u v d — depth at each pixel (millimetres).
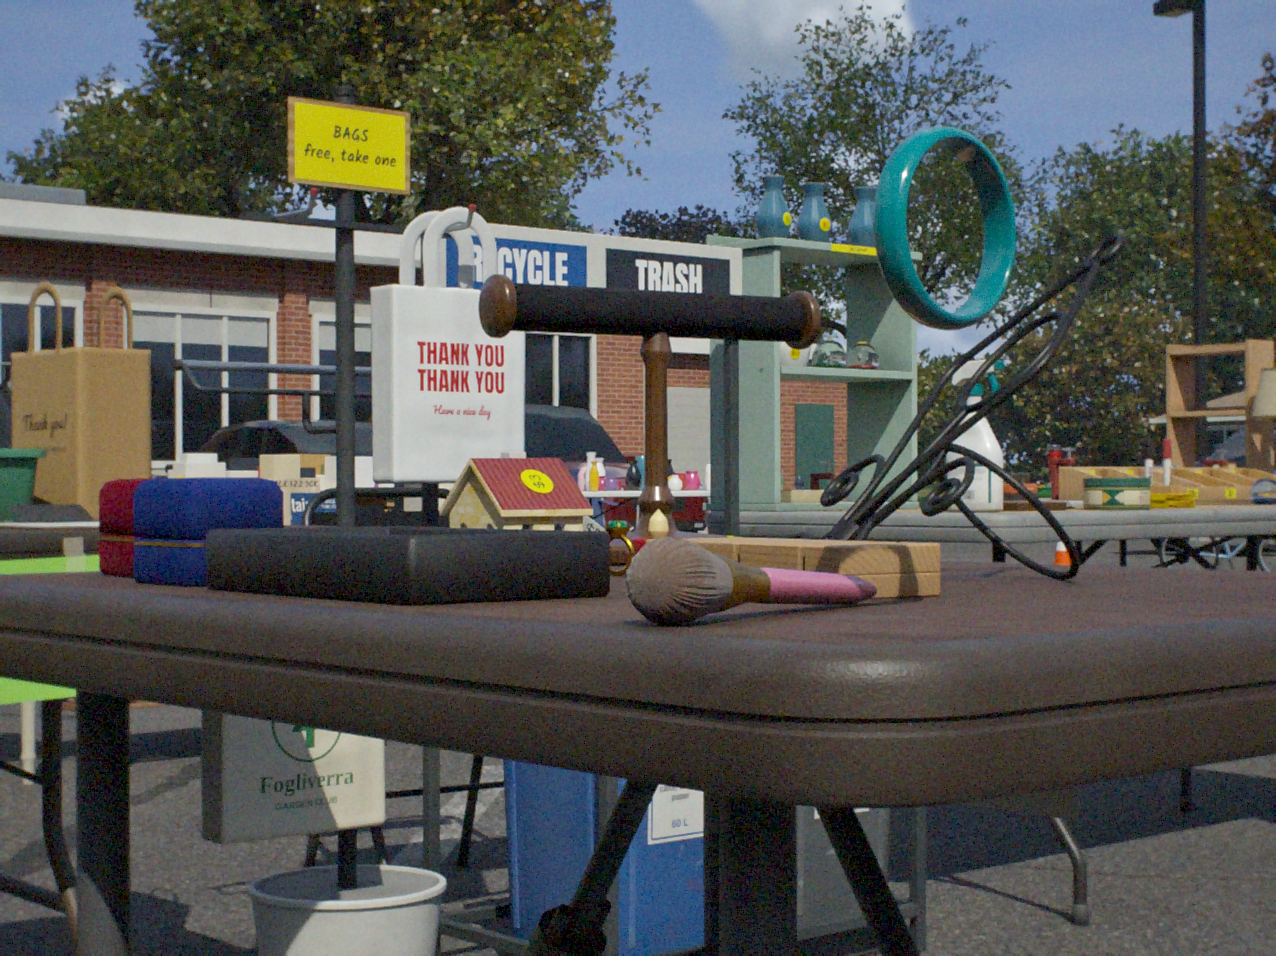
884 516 1040
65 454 2970
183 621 932
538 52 38812
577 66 37172
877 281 4210
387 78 37903
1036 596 935
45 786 2617
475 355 3228
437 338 3186
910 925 3504
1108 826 4762
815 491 3978
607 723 706
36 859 4395
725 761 661
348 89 3191
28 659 1056
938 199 45616
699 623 762
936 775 640
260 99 40271
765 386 3908
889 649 646
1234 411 7105
